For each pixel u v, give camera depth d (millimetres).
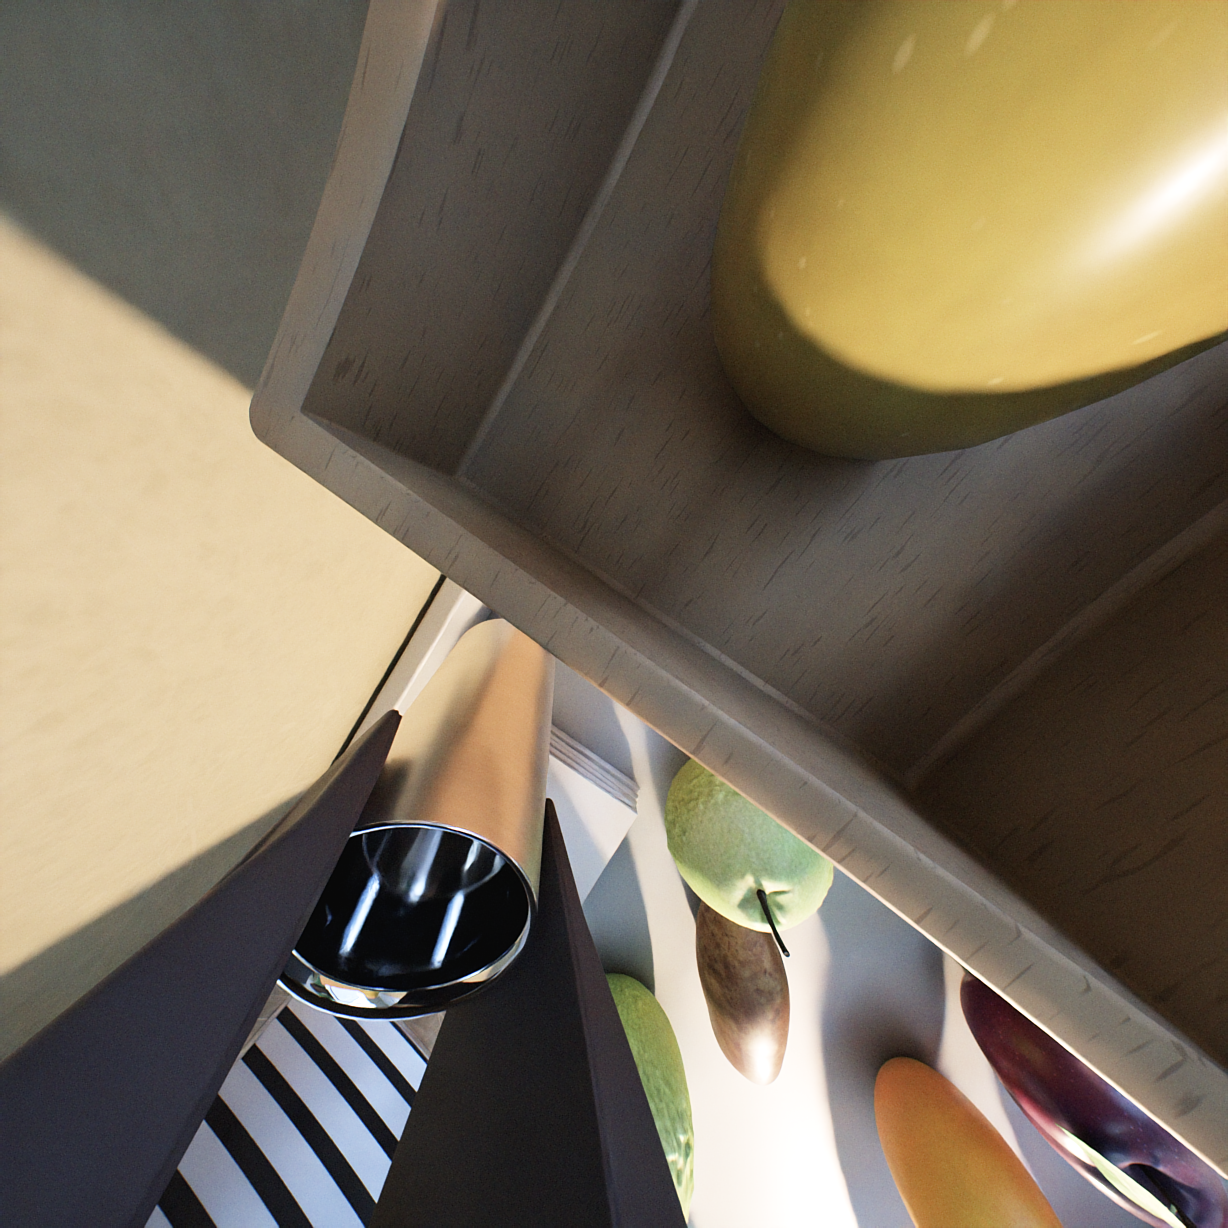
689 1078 287
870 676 81
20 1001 178
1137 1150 188
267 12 78
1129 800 55
